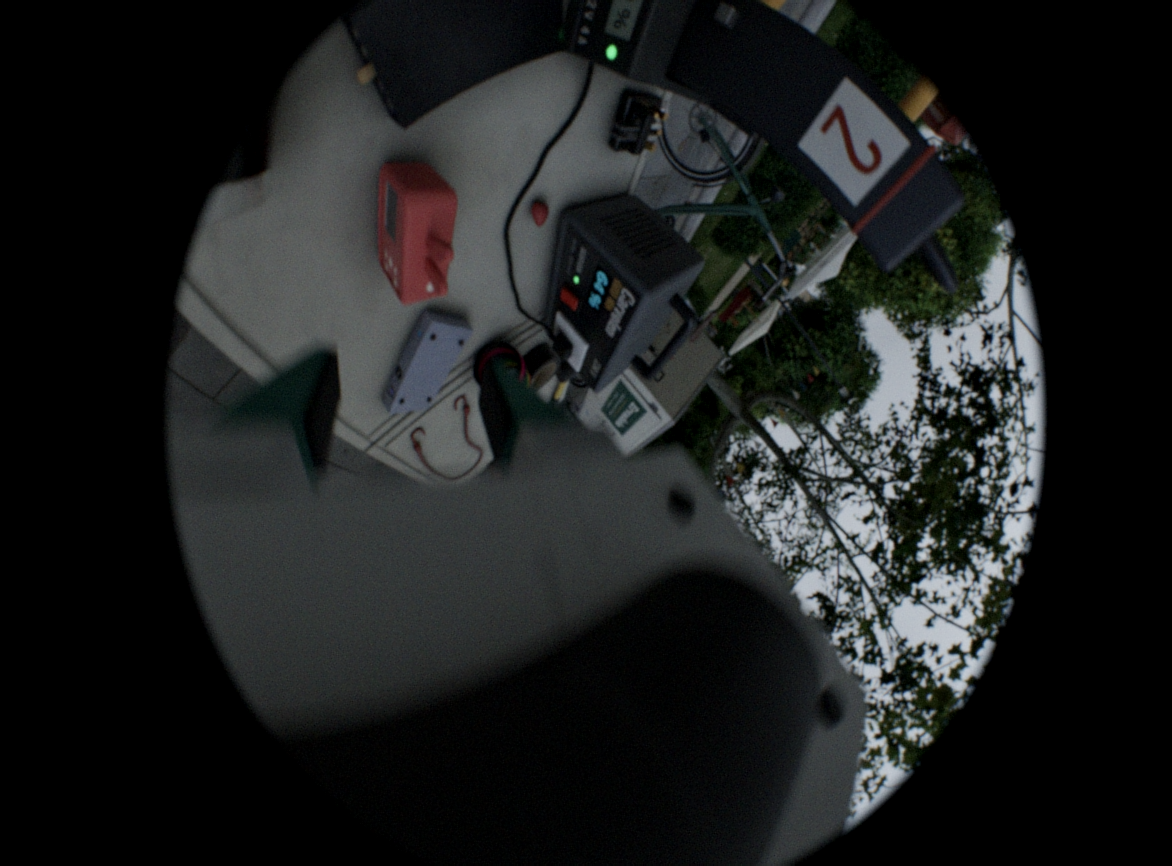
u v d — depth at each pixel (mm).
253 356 122
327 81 57
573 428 63
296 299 138
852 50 774
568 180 297
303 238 115
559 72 166
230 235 61
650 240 352
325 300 165
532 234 331
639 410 1933
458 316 339
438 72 91
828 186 128
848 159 107
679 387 1855
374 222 160
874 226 118
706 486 58
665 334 1995
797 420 8616
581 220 322
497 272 337
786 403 5474
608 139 279
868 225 121
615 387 1994
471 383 493
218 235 52
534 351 591
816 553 3795
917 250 136
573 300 402
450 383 439
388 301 229
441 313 304
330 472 1095
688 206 1245
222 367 351
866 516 4854
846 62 65
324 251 138
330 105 70
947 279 93
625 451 2489
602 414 2384
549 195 296
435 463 599
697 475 60
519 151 216
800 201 2029
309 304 152
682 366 1935
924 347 3419
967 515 869
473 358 442
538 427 57
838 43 833
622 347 405
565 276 396
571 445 58
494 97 153
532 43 109
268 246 93
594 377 503
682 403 1814
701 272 4333
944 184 64
